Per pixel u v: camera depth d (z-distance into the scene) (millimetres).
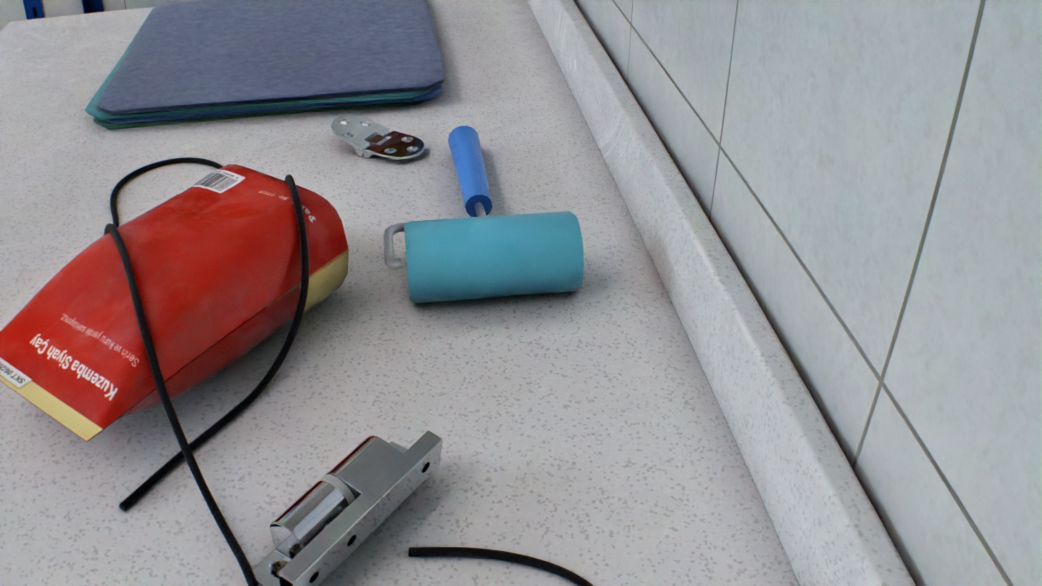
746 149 471
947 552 302
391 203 652
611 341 528
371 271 582
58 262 587
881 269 342
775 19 419
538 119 768
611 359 514
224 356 476
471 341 526
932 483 312
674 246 542
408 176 685
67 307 456
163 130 751
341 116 730
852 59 350
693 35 537
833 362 388
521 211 645
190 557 395
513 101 798
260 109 767
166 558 394
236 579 386
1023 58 246
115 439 454
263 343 521
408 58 826
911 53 306
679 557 401
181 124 760
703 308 497
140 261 470
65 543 397
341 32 883
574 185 676
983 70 266
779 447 402
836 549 348
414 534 411
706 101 525
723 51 490
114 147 726
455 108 785
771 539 409
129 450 448
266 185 532
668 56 590
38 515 409
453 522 417
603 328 537
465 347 522
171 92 767
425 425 469
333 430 465
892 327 336
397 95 772
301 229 501
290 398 484
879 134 335
